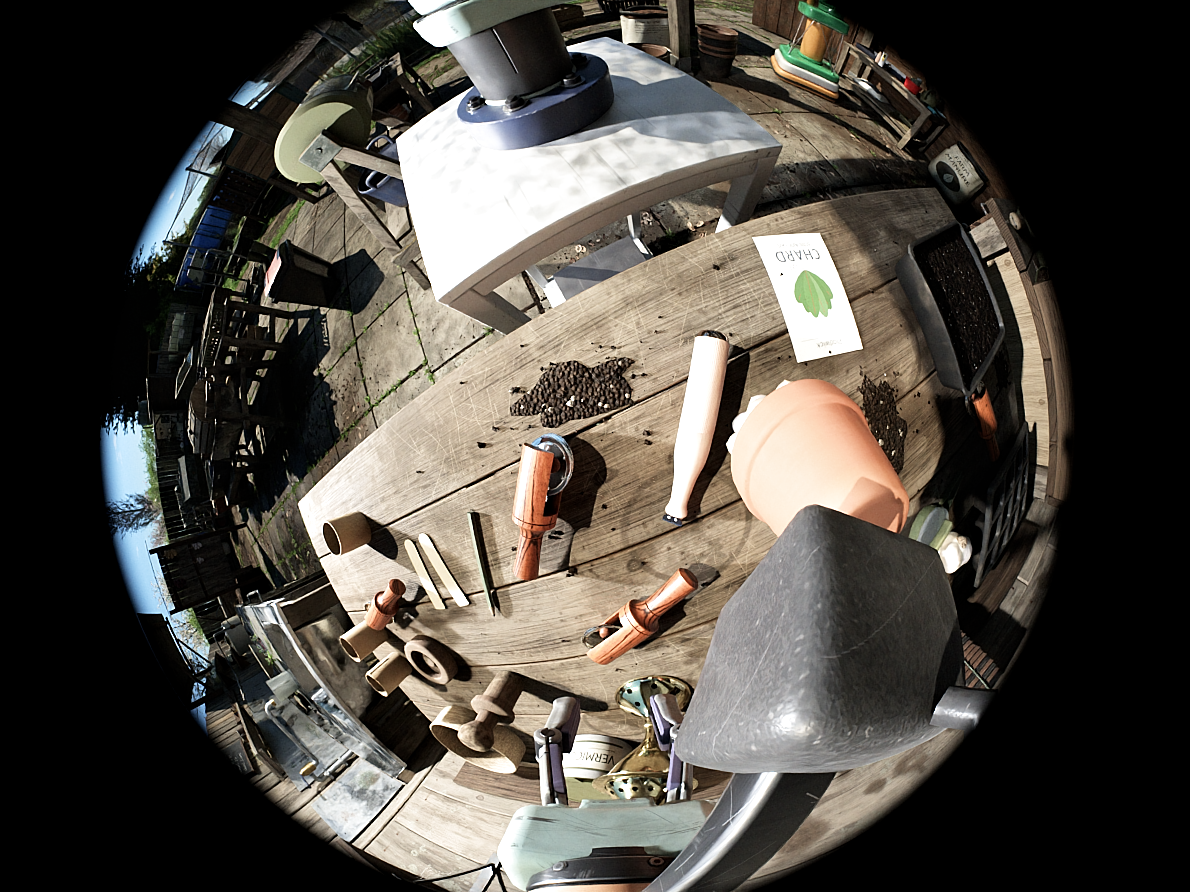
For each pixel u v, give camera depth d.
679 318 0.239
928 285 0.133
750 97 0.776
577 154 0.200
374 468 0.317
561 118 0.175
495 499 0.282
